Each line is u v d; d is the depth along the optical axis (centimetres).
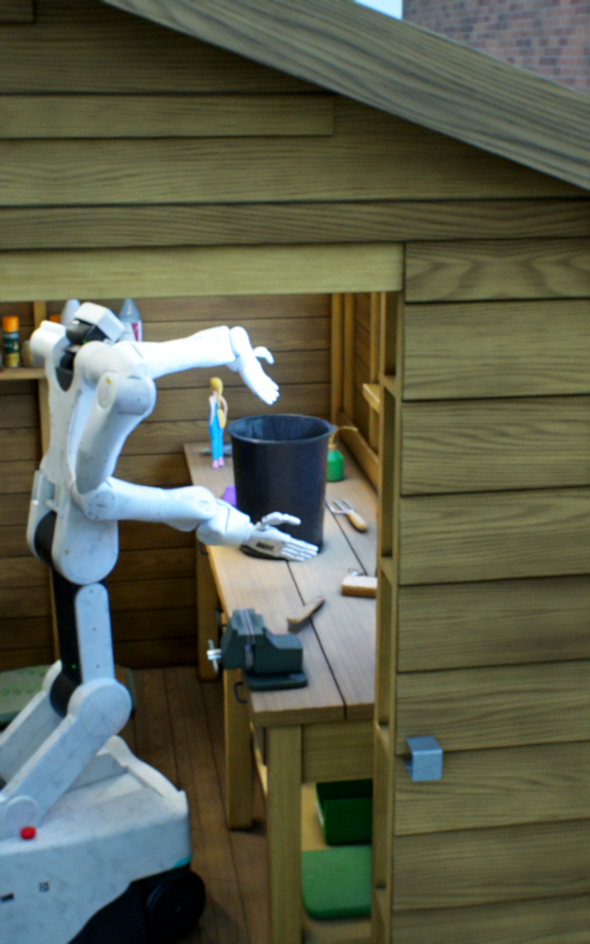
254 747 384.8
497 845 181.7
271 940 297.8
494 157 154.6
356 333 465.9
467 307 159.4
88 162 147.4
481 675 174.1
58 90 144.2
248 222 151.6
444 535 166.7
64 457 317.2
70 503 313.9
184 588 493.4
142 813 333.1
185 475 481.0
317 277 156.3
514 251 158.4
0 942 319.7
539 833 182.6
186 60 145.5
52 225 148.2
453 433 163.0
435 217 154.9
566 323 161.7
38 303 451.5
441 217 155.0
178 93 146.3
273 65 138.9
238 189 150.3
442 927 184.0
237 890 366.6
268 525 357.9
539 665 175.1
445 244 156.7
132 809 334.9
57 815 346.8
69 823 328.7
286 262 155.2
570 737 178.2
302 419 374.2
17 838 322.4
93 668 332.6
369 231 154.1
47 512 328.2
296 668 291.6
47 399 461.5
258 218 151.6
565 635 173.6
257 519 358.5
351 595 337.5
